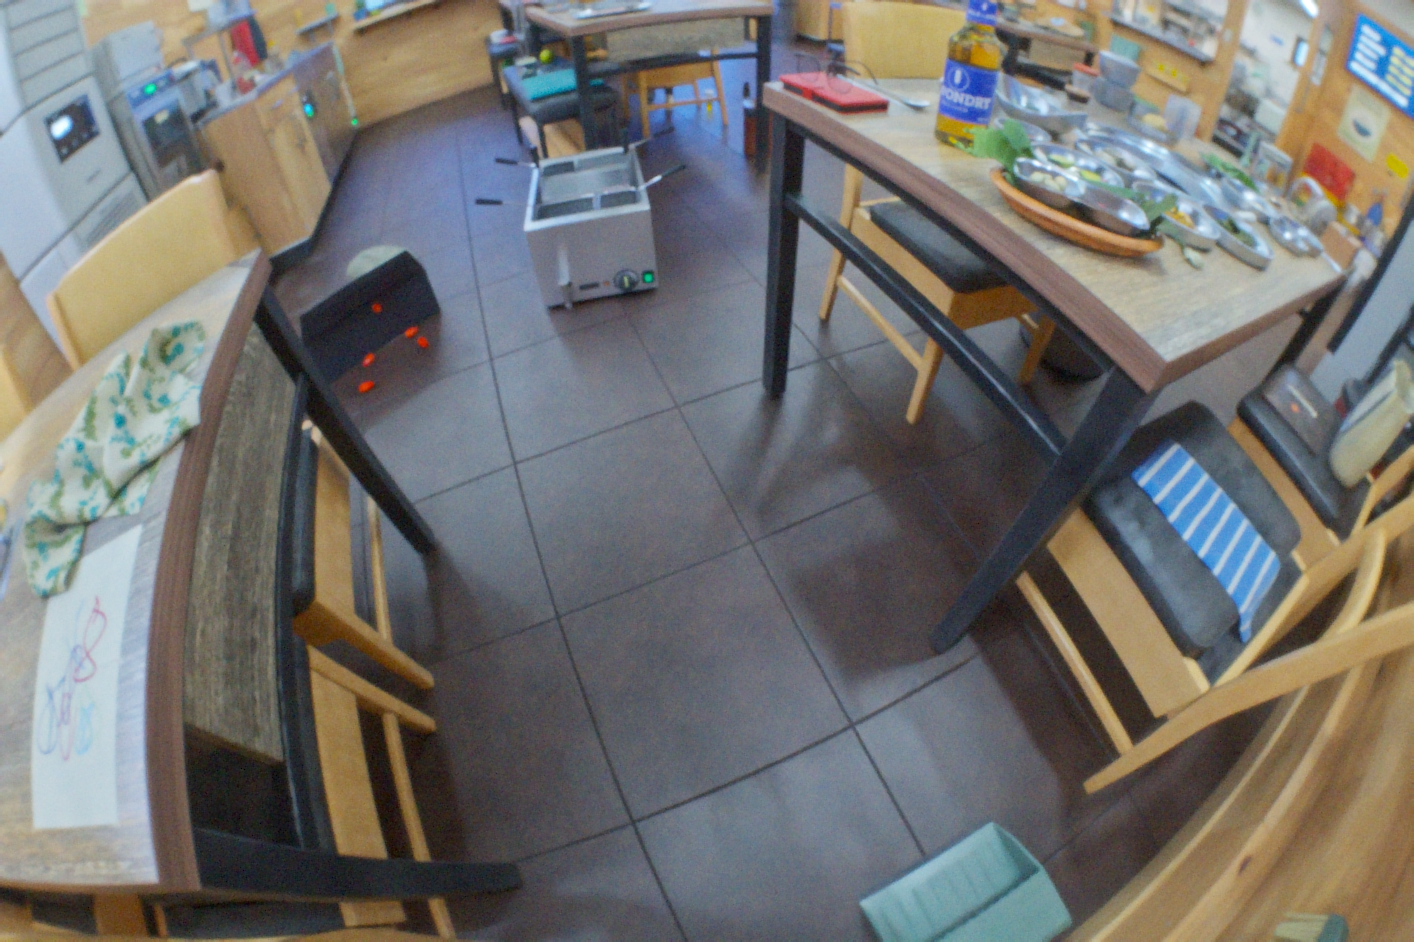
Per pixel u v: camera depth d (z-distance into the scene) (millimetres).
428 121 3039
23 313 618
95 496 291
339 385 1413
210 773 428
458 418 1312
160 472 310
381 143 2879
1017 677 923
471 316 1561
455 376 1404
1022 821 768
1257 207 602
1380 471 715
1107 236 426
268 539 449
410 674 857
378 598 852
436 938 510
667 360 1411
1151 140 799
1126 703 870
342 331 1361
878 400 1324
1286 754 609
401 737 860
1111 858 701
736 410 1306
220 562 354
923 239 1016
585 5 1630
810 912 709
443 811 788
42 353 725
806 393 1337
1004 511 1135
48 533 248
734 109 2660
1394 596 654
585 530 1122
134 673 212
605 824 795
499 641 980
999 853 736
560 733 884
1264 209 645
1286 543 594
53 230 589
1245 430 797
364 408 1349
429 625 994
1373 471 734
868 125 634
